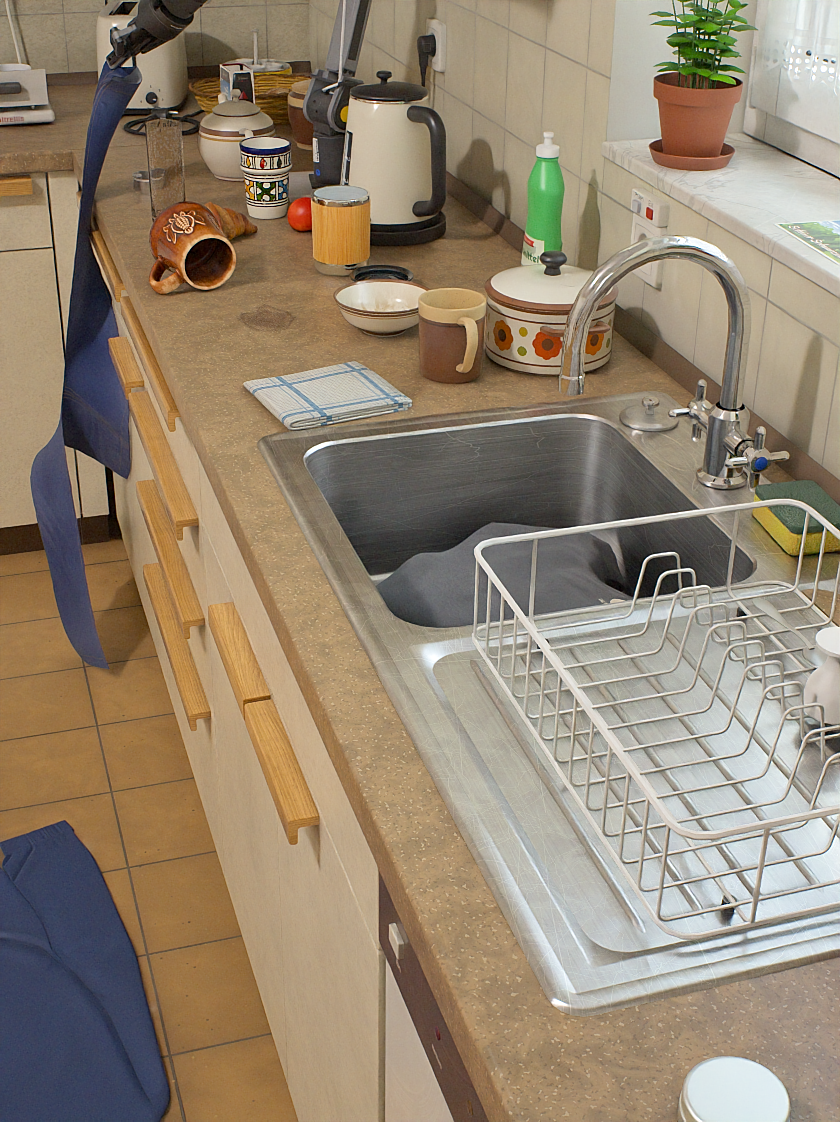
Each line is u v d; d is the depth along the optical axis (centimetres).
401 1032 120.5
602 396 177.3
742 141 199.0
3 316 292.3
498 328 183.8
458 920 99.5
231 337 194.0
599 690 124.2
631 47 193.5
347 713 120.3
